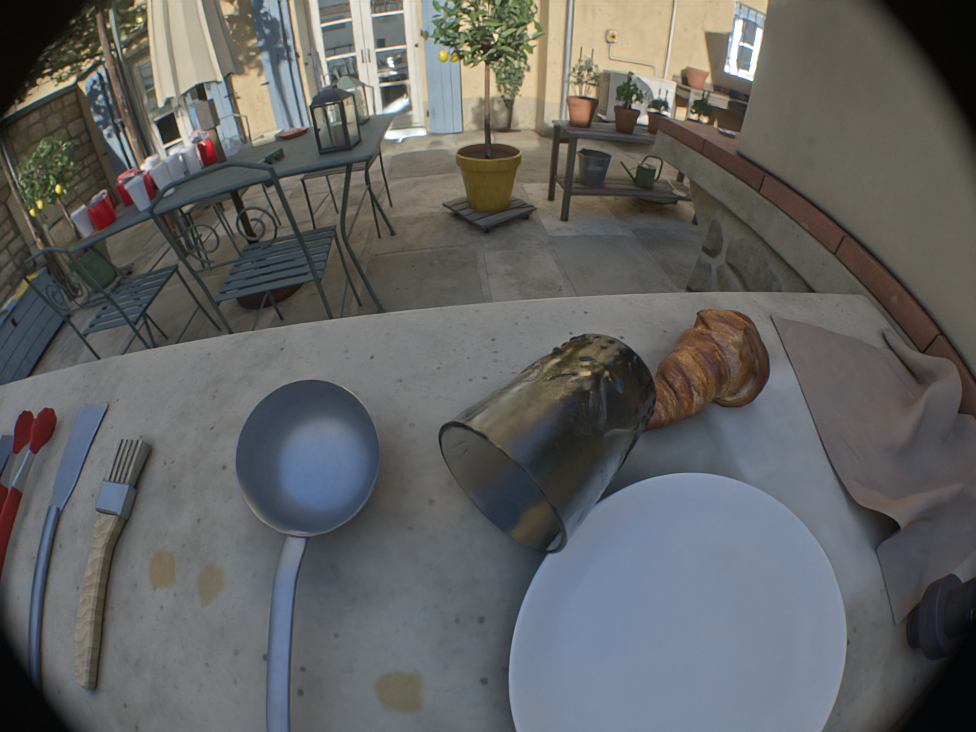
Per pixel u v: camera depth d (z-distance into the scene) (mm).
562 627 148
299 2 2455
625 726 115
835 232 403
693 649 136
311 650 145
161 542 173
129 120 1328
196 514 189
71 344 1659
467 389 255
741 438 222
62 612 118
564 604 155
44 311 1577
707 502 183
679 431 228
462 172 1989
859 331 299
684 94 3042
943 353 237
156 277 1214
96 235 1007
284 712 105
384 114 1593
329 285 1824
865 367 260
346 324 301
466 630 157
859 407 230
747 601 147
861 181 332
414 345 283
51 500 174
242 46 2555
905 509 135
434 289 1765
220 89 2768
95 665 102
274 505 181
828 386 246
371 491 171
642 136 1858
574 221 2238
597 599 158
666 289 1770
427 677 141
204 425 234
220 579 164
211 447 222
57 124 1821
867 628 119
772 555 160
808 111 383
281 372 268
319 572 174
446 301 1702
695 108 1733
